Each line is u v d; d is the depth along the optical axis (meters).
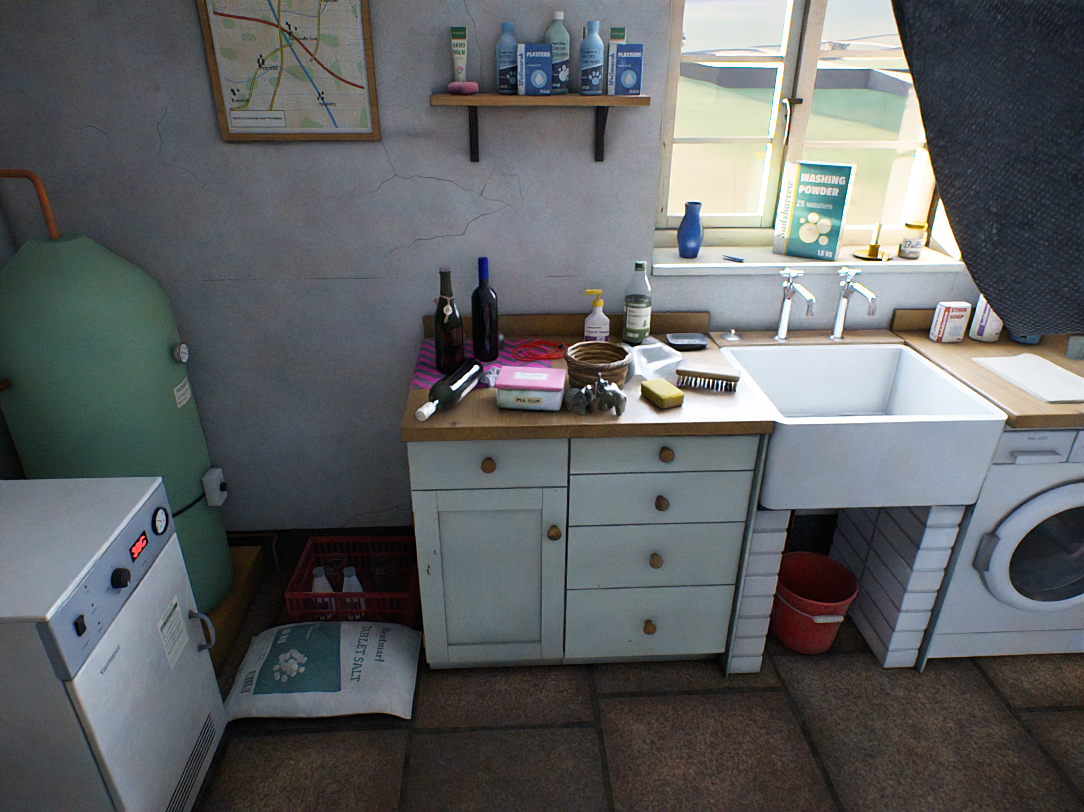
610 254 2.139
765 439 1.757
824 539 2.667
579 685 2.107
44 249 1.719
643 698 2.066
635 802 1.772
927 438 1.744
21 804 1.375
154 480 1.560
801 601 2.115
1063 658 2.206
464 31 1.810
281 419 2.331
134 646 1.449
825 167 2.122
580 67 1.771
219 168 1.978
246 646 2.246
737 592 1.990
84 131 1.919
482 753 1.897
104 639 1.342
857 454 1.755
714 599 2.008
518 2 1.832
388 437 2.383
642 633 2.053
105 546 1.352
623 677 2.134
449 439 1.680
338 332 2.209
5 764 1.324
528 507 1.838
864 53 2.180
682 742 1.930
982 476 1.806
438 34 1.858
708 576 1.970
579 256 2.138
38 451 1.798
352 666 2.040
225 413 2.315
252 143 1.955
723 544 1.922
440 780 1.826
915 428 1.729
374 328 2.209
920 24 0.188
